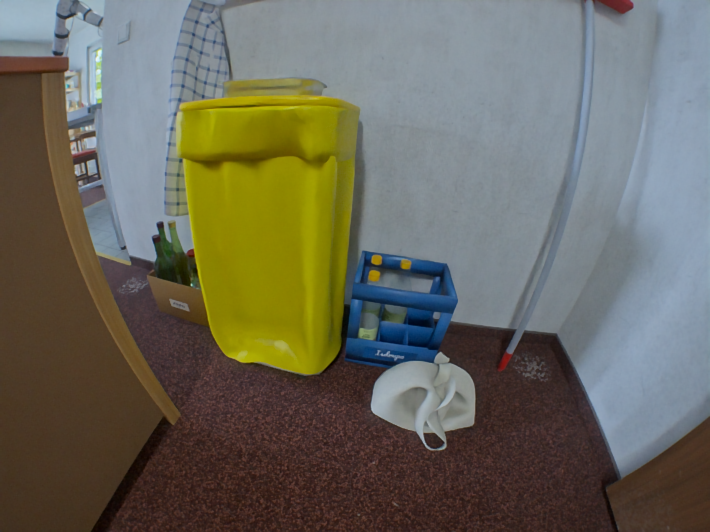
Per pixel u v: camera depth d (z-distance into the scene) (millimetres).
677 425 253
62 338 247
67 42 659
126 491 325
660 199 428
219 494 399
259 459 496
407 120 641
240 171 483
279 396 661
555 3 389
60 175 221
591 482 391
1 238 148
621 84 437
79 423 252
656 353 385
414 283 871
